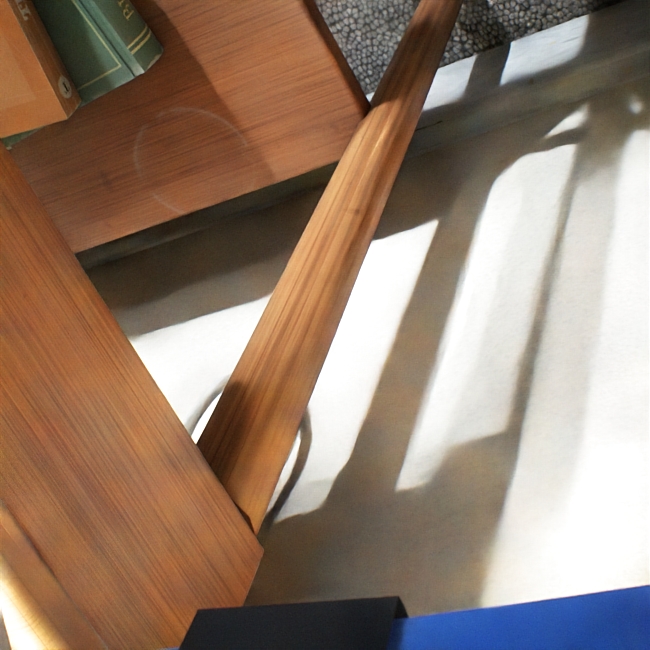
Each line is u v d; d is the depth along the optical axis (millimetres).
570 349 671
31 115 792
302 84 799
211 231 975
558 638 90
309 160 820
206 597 528
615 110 845
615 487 577
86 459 496
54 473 481
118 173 853
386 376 726
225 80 809
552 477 601
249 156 828
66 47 790
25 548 427
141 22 794
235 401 606
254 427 593
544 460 613
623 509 565
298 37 787
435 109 926
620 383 632
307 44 788
